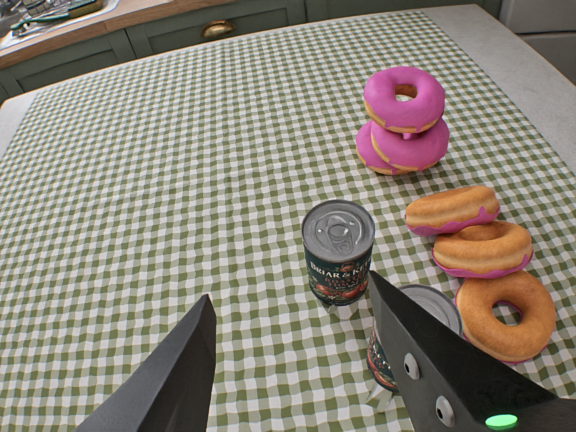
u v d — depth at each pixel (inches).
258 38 31.79
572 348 12.32
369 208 18.20
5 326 16.64
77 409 13.68
